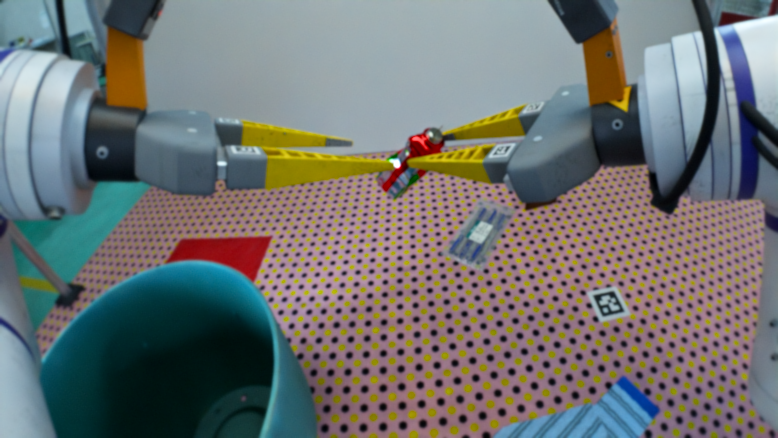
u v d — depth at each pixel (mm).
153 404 270
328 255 610
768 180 113
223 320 347
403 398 382
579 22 153
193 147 138
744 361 363
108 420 203
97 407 198
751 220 628
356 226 683
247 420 322
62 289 417
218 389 349
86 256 1374
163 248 595
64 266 1274
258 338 362
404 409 369
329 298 524
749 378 131
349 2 715
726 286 489
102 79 2288
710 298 475
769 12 1792
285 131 262
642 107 158
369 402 375
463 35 798
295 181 186
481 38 808
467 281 558
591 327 463
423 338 463
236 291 317
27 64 89
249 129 239
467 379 406
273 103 821
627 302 495
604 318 474
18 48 2067
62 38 131
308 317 488
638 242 612
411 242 642
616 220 673
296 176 185
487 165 216
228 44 715
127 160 137
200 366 340
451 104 899
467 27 788
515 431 337
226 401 345
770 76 102
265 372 376
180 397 306
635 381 377
